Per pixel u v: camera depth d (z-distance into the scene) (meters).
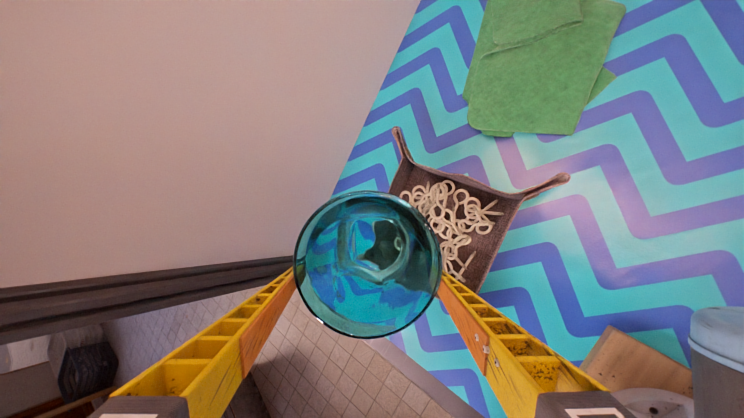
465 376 0.341
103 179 0.199
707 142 0.255
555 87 0.303
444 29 0.385
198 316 1.902
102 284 0.222
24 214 0.173
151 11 0.178
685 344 0.253
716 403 0.127
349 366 1.315
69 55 0.158
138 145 0.207
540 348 0.081
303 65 0.294
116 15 0.166
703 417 0.135
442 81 0.382
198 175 0.257
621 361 0.261
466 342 0.105
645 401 0.235
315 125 0.351
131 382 0.064
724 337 0.125
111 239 0.222
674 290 0.259
